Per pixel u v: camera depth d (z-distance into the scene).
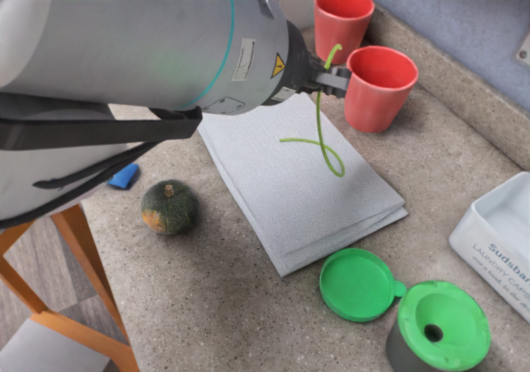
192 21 0.203
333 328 0.457
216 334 0.447
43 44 0.153
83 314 1.390
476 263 0.500
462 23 0.647
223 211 0.550
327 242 0.507
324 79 0.369
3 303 1.401
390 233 0.540
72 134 0.209
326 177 0.569
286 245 0.495
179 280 0.485
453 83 0.678
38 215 0.247
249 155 0.586
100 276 0.750
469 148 0.648
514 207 0.553
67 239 0.663
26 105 0.204
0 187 0.216
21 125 0.187
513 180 0.510
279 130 0.624
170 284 0.481
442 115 0.695
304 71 0.346
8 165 0.206
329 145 0.606
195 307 0.465
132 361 1.159
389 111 0.613
